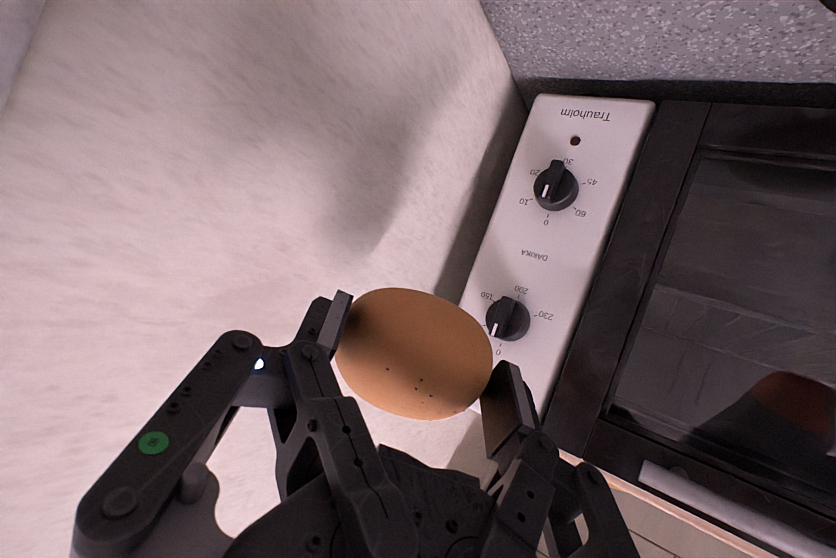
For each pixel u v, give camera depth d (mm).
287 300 237
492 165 398
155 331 180
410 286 342
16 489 155
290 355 121
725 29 248
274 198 209
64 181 140
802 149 251
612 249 290
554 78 350
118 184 152
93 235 151
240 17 170
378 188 273
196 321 194
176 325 187
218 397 99
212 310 199
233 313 210
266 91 189
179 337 190
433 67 282
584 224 306
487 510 111
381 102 251
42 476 161
